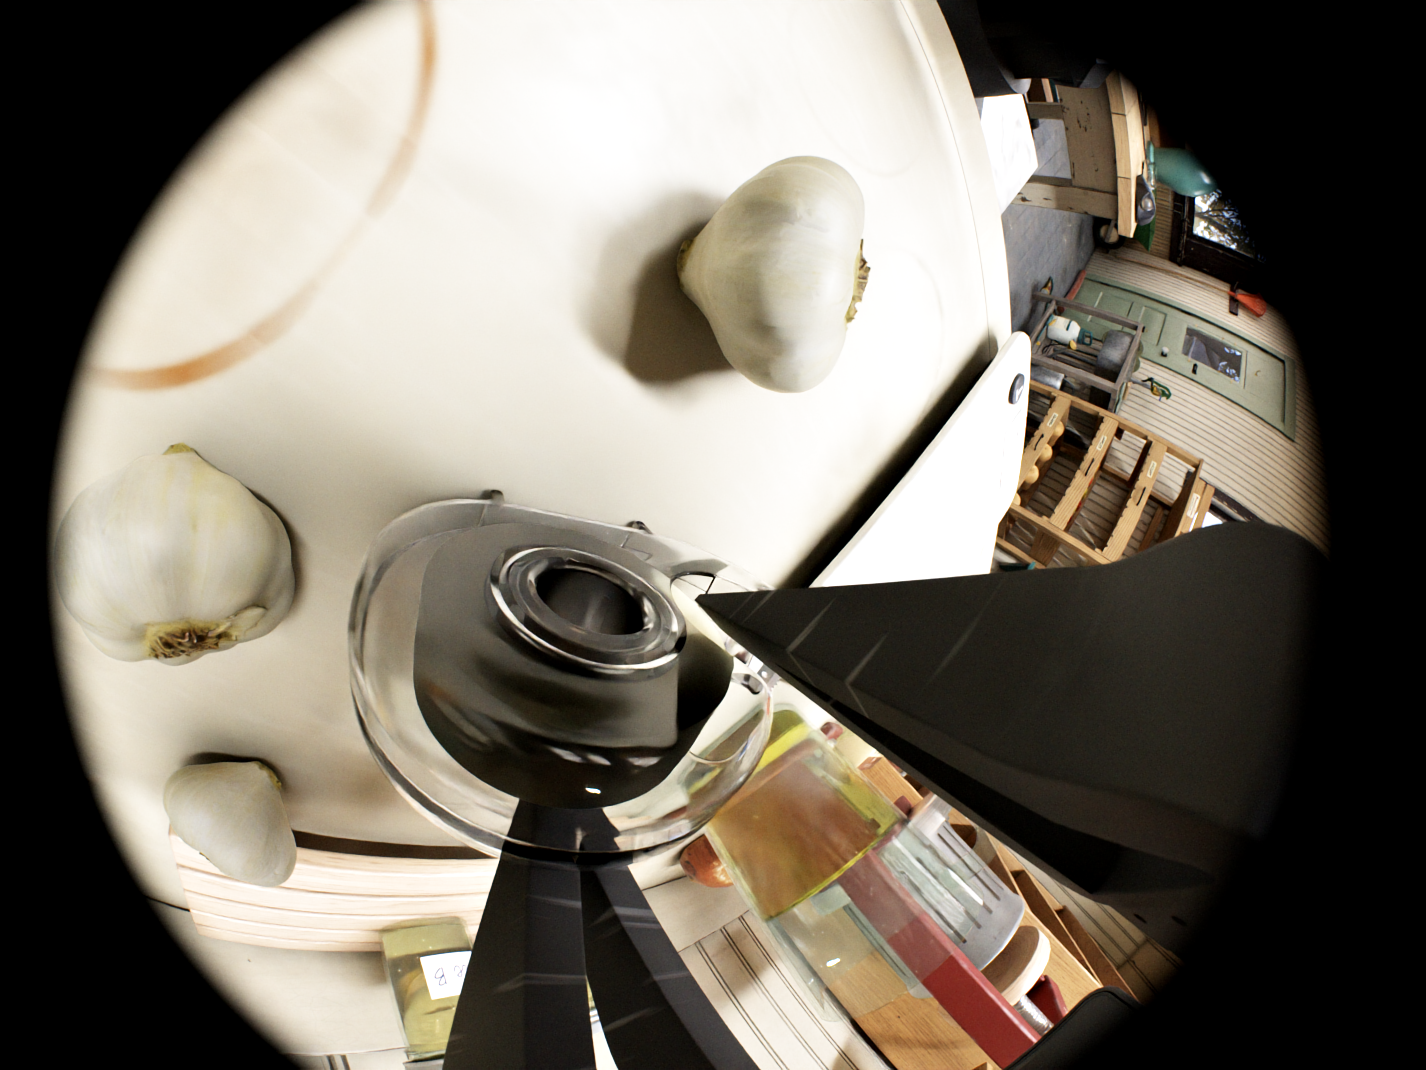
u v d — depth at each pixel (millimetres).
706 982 345
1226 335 1071
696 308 84
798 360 67
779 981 402
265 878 53
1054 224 1503
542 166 51
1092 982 192
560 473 91
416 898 134
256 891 73
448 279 56
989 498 215
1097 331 1869
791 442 124
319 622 73
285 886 81
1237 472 995
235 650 61
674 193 65
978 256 119
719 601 64
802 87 57
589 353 78
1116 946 644
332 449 59
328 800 99
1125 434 1586
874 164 78
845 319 68
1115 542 1180
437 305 57
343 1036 82
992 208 107
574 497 96
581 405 84
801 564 165
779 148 67
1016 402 162
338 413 57
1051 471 1855
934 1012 306
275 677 71
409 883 121
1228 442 1058
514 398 76
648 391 90
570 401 82
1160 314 1514
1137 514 1139
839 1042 314
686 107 54
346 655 81
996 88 138
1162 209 1159
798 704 264
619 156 56
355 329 51
